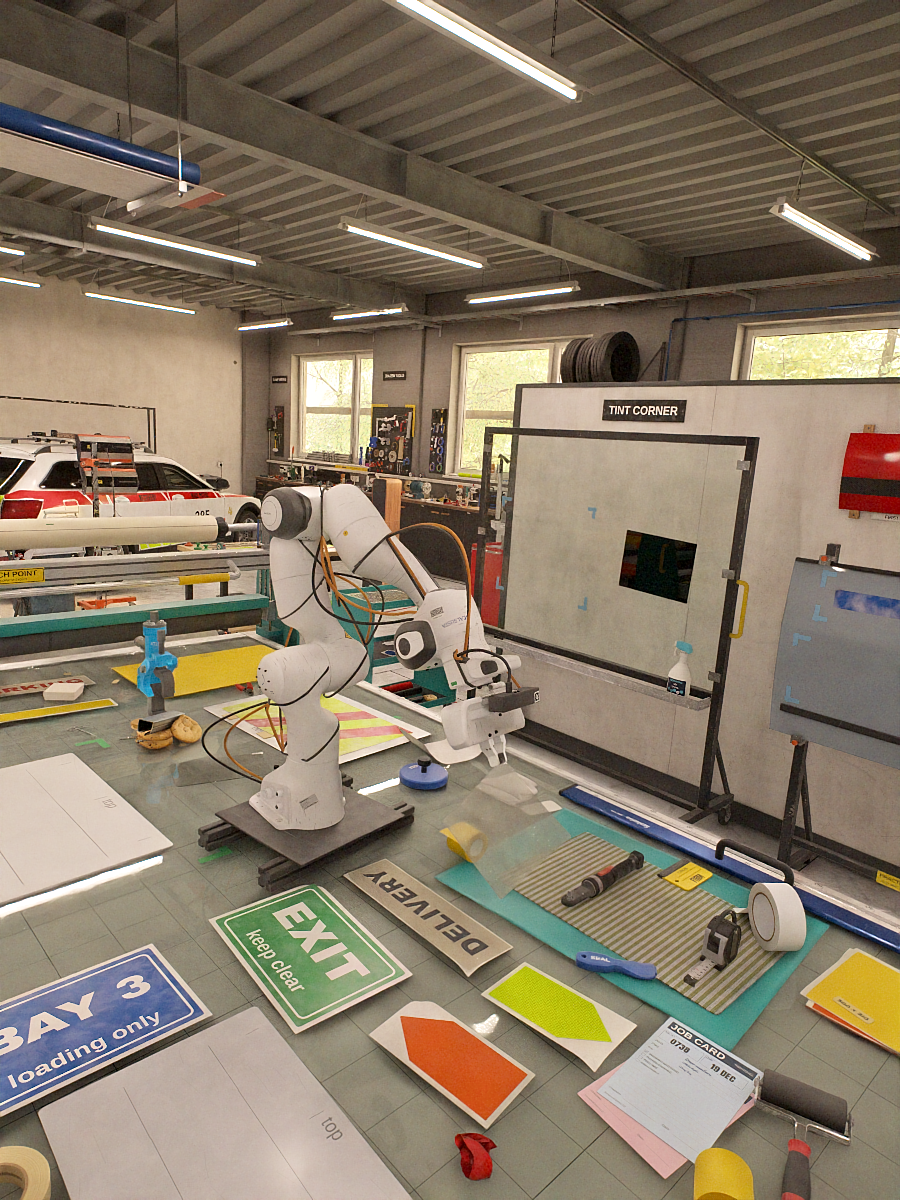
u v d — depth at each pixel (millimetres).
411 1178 947
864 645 2927
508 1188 942
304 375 13607
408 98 4608
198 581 2890
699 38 3836
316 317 12720
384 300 10383
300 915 1403
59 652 2928
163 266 7913
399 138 5407
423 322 10427
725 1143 1023
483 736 1289
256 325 12086
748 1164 996
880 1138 1049
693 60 4117
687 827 1847
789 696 3165
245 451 13915
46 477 7355
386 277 9599
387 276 9607
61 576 2659
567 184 6093
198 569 2993
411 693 4967
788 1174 945
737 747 3813
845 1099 1107
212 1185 911
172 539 2990
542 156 5568
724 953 1332
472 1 3567
